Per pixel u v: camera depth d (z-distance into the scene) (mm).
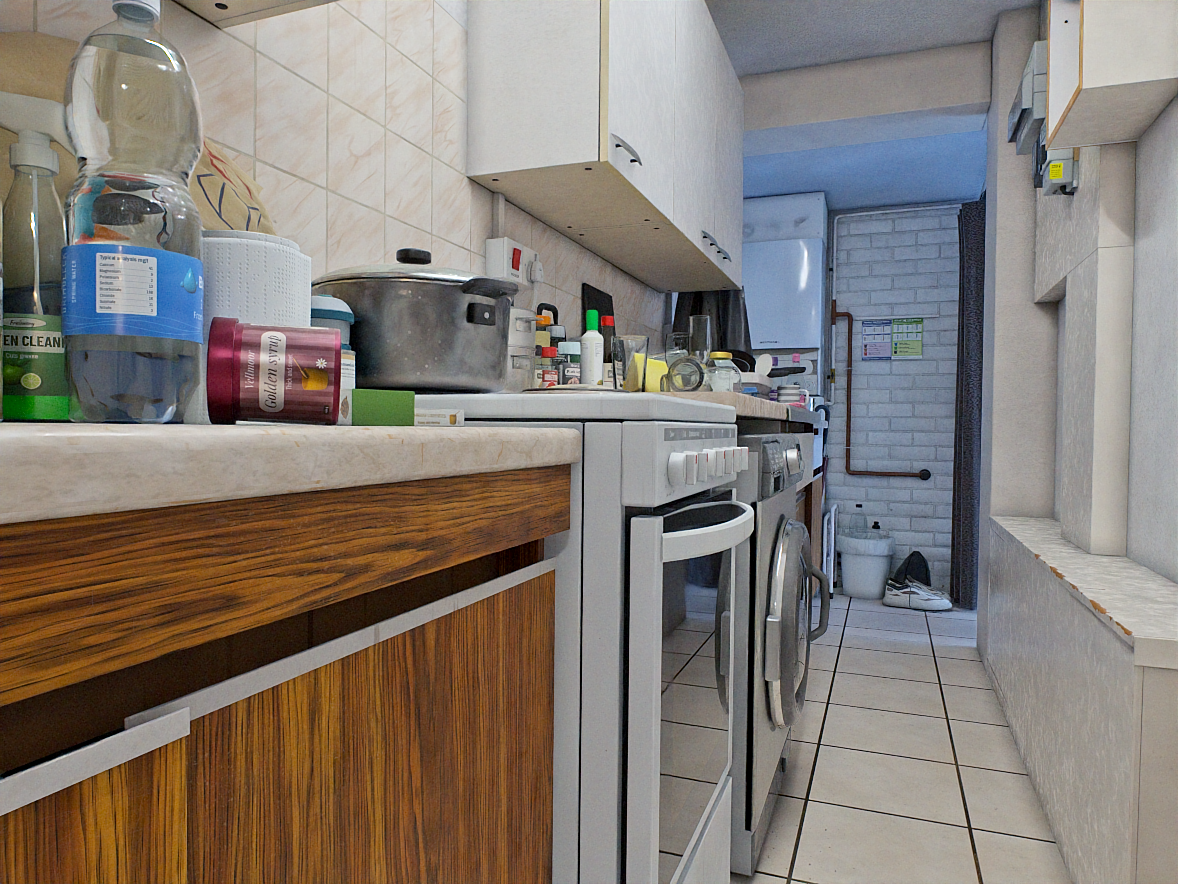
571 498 901
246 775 460
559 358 1759
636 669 878
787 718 1570
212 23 1011
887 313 4112
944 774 1928
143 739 376
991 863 1530
